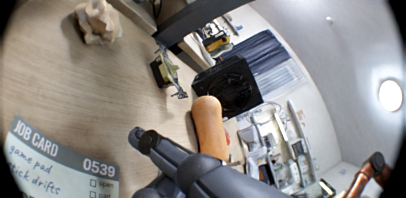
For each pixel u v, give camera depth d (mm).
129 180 73
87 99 73
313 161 1614
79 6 62
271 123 2296
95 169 53
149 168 99
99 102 84
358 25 431
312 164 1497
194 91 317
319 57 1517
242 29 3169
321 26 1100
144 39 202
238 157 400
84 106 69
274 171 1530
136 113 121
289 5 1553
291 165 1574
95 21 77
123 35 149
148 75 172
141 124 120
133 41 168
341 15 619
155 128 137
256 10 3043
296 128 2022
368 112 570
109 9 93
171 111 185
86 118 67
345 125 1156
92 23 76
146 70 172
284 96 2312
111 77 107
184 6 270
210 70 334
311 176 1511
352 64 770
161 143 51
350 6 409
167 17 286
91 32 81
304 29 1566
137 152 98
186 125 205
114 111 96
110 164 65
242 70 280
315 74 1865
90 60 87
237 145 469
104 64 103
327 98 1660
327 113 1735
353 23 494
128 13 183
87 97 74
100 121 78
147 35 218
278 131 2183
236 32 3222
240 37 3133
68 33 63
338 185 748
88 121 67
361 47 516
